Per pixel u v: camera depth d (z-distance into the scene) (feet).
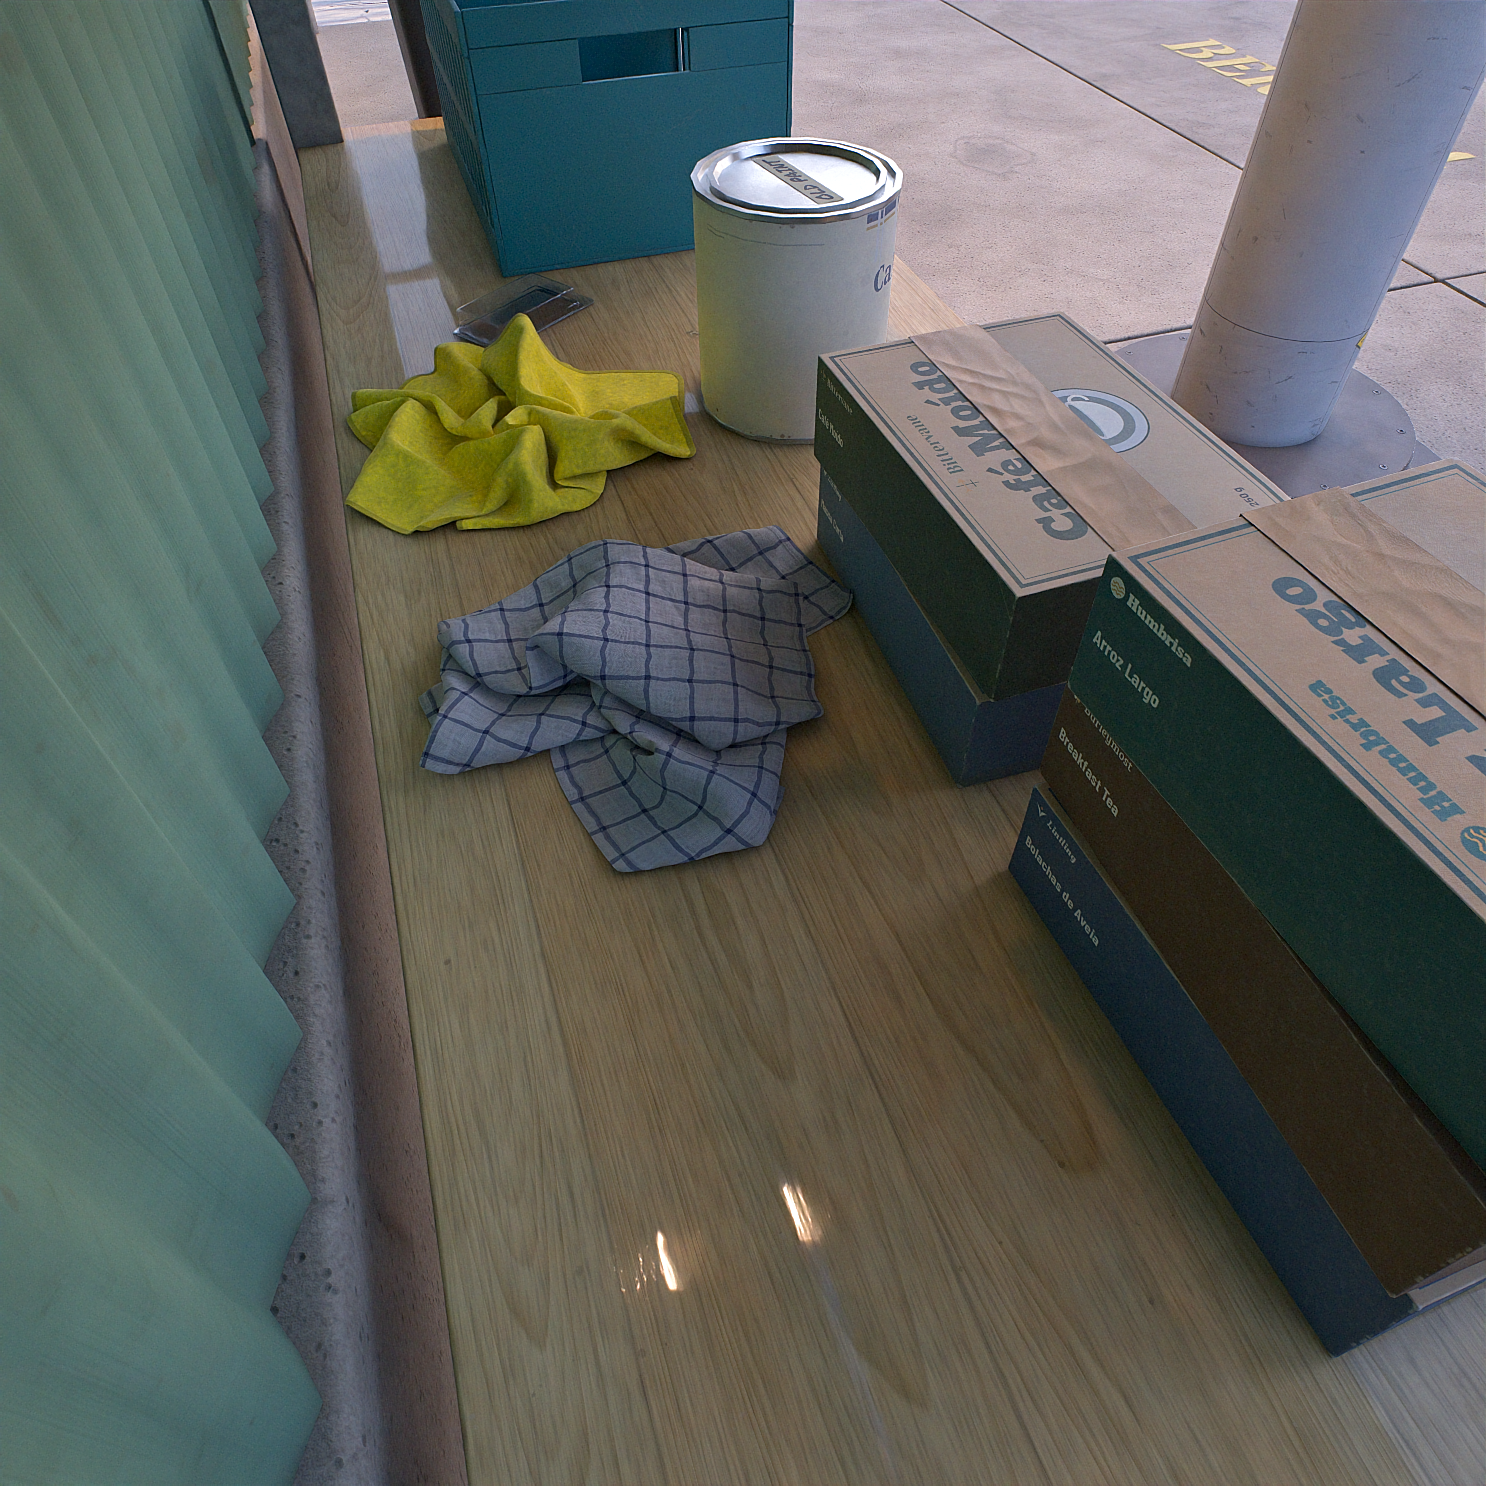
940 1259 1.355
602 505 2.482
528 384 2.609
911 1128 1.471
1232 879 1.209
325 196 3.769
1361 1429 1.228
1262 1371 1.268
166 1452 0.931
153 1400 0.908
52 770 1.014
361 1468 1.211
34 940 0.865
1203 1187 1.415
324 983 1.630
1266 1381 1.261
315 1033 1.560
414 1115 2.046
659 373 2.893
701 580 2.157
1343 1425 1.230
